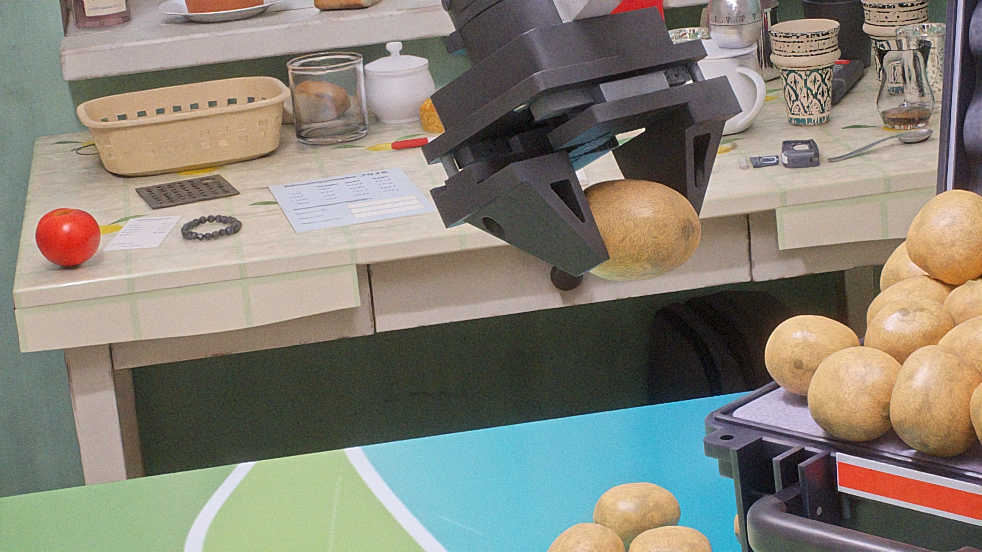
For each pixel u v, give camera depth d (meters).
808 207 2.321
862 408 1.078
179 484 1.526
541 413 3.102
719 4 2.506
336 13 2.839
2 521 1.491
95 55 2.777
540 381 3.089
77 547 1.437
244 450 3.049
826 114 2.552
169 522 1.463
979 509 1.042
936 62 2.545
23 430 2.993
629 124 0.882
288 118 2.806
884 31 2.631
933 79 2.552
